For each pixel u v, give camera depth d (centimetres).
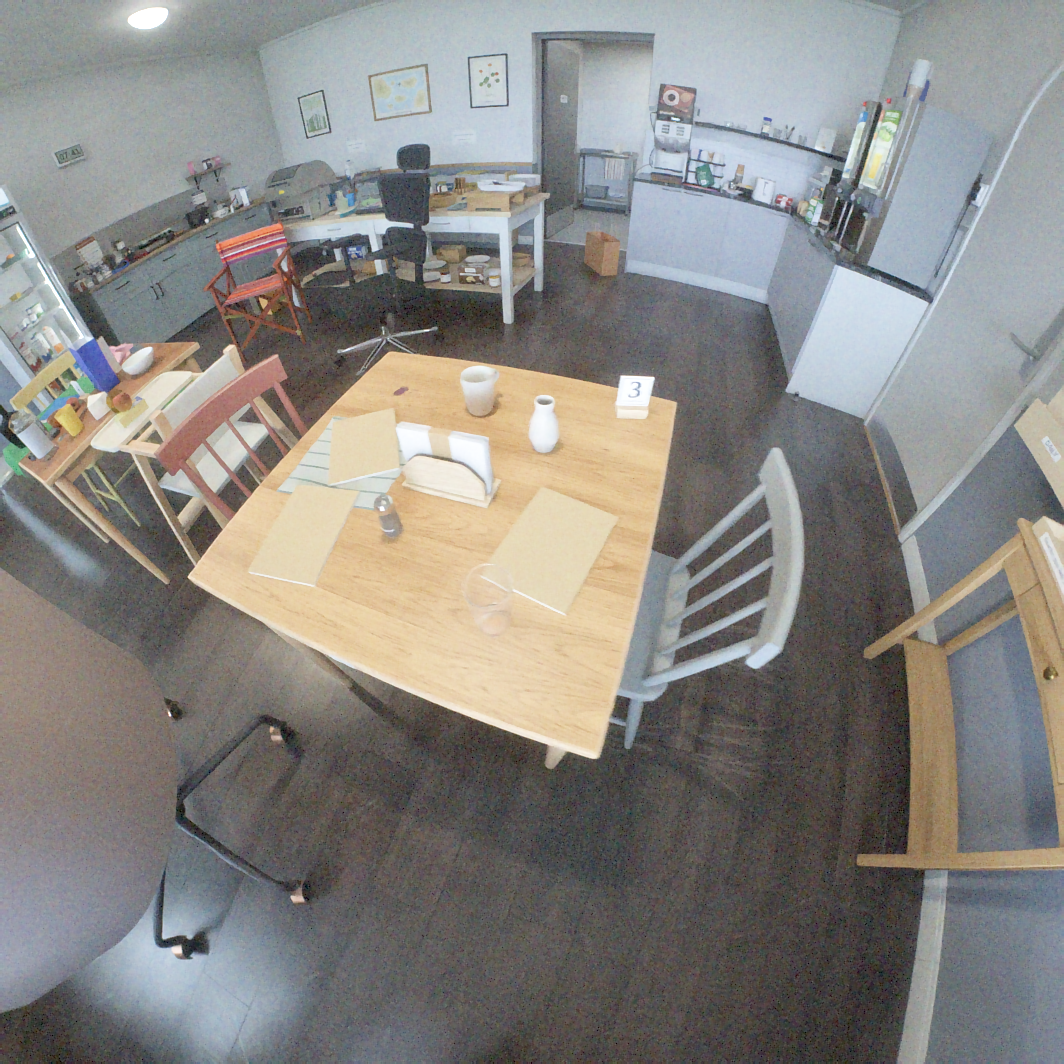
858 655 128.0
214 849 79.3
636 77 358.8
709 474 181.4
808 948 74.7
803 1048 56.4
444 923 87.0
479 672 56.9
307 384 233.3
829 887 84.4
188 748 111.0
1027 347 82.7
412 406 92.6
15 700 31.8
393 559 68.1
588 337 255.6
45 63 93.8
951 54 83.9
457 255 285.2
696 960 77.9
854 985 64.5
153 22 107.9
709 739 115.9
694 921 84.8
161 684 123.6
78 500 101.7
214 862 90.4
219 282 318.4
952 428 127.5
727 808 103.1
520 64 239.0
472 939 84.5
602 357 240.1
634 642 88.8
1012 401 91.9
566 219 429.1
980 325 107.3
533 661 57.8
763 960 75.0
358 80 268.7
